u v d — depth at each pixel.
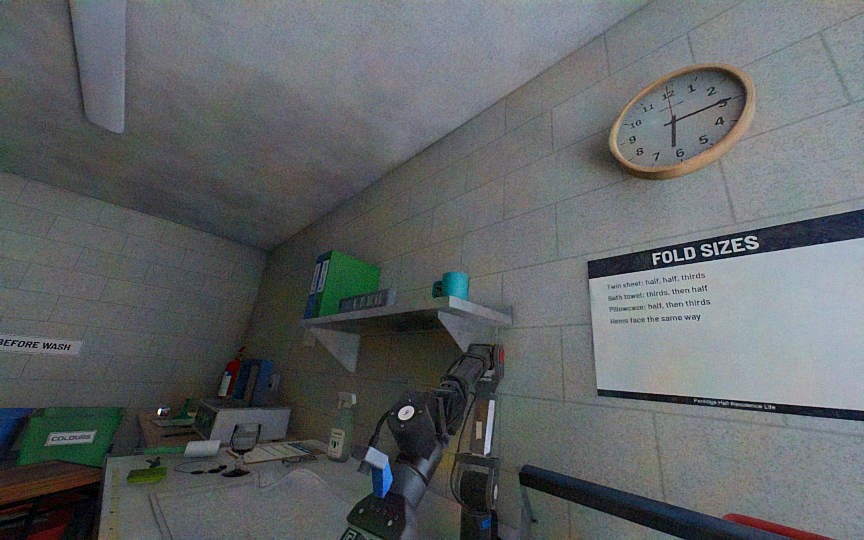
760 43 0.733
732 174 0.699
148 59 1.304
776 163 0.651
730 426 0.590
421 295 1.354
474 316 0.890
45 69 1.390
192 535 0.636
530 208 1.071
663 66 0.883
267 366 1.657
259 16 1.109
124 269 2.612
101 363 2.432
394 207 1.746
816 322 0.548
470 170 1.362
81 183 2.334
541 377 0.874
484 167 1.303
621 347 0.751
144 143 1.832
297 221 2.682
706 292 0.667
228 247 3.189
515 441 0.874
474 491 0.638
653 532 0.623
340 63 1.257
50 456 1.900
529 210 1.072
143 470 0.929
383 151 1.743
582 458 0.747
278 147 1.777
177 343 2.777
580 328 0.837
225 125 1.640
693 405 0.635
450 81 1.298
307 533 0.675
